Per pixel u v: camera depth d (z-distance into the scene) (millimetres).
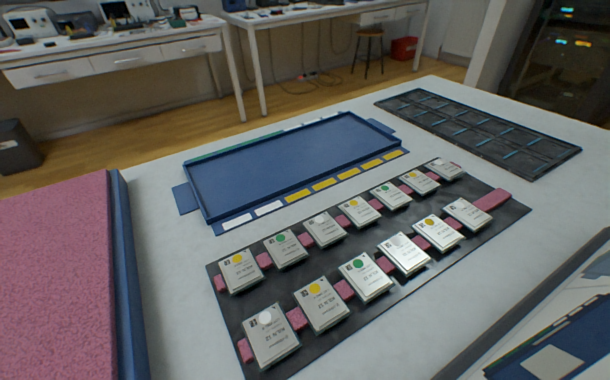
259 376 212
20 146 1924
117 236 296
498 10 1761
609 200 336
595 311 185
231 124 2423
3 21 1893
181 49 1886
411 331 234
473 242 296
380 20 2562
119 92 2456
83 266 256
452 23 3084
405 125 507
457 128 483
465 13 2930
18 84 1576
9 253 273
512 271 271
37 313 223
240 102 2310
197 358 227
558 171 383
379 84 2956
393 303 250
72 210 317
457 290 259
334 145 460
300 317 237
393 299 253
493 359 194
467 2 2878
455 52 3173
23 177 1965
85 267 255
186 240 325
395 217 330
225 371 218
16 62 1530
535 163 395
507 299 250
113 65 1747
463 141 450
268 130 521
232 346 232
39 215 314
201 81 2752
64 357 196
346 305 242
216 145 489
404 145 456
